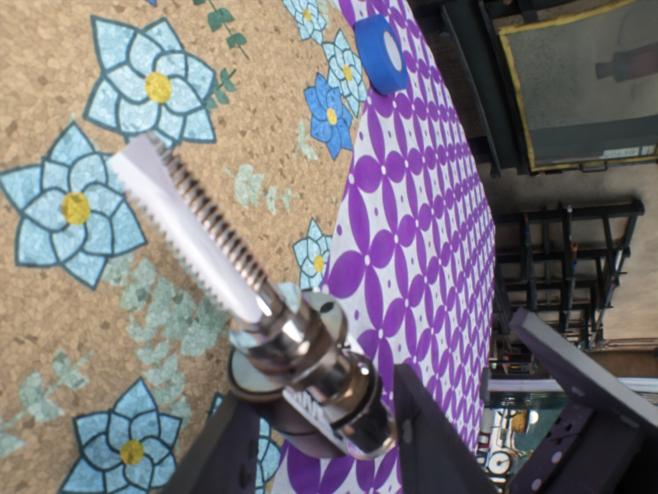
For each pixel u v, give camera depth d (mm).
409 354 333
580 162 1120
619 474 100
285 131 195
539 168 1211
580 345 3663
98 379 103
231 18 162
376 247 286
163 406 123
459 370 496
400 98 360
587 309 3093
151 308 124
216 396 145
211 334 146
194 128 144
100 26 105
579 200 1973
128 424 109
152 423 117
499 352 4793
